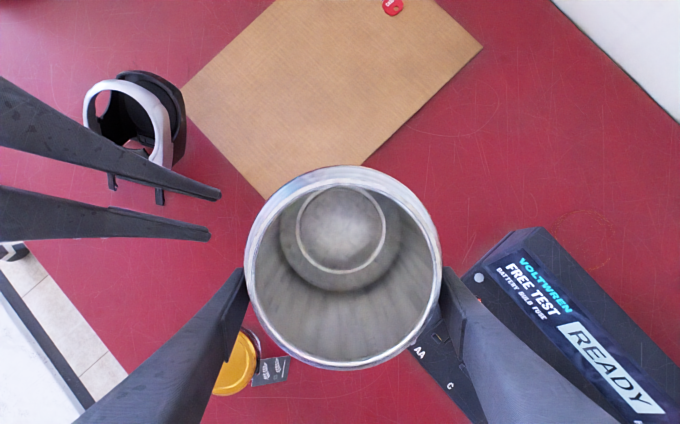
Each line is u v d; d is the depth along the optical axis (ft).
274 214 0.421
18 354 2.222
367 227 0.776
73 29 1.748
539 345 1.473
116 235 0.477
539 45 1.649
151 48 1.724
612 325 1.271
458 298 0.442
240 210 1.642
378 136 1.630
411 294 0.583
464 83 1.649
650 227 1.564
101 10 1.750
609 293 1.548
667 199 1.571
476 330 0.387
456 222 1.599
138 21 1.738
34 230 0.442
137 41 1.730
